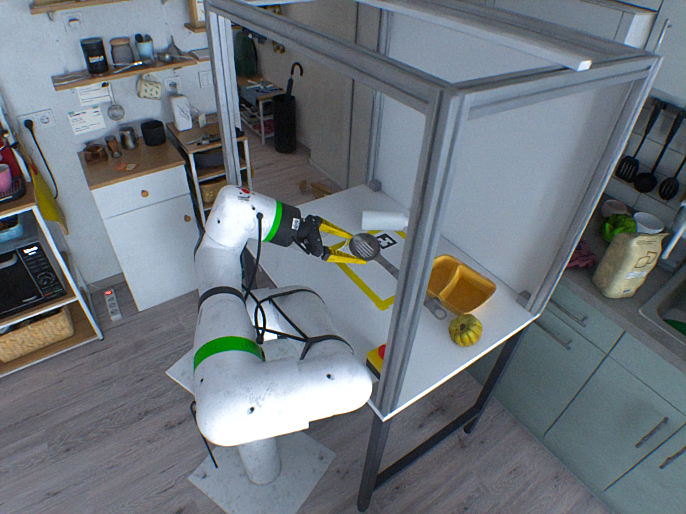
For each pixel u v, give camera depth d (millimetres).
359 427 1853
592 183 1005
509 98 588
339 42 695
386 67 588
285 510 1558
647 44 1111
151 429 1787
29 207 1567
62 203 2025
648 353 1186
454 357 1173
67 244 2157
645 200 1561
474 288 1386
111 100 1793
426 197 614
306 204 1721
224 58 1170
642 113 1460
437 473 1705
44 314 2032
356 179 3016
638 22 1025
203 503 1568
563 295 1384
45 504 1499
